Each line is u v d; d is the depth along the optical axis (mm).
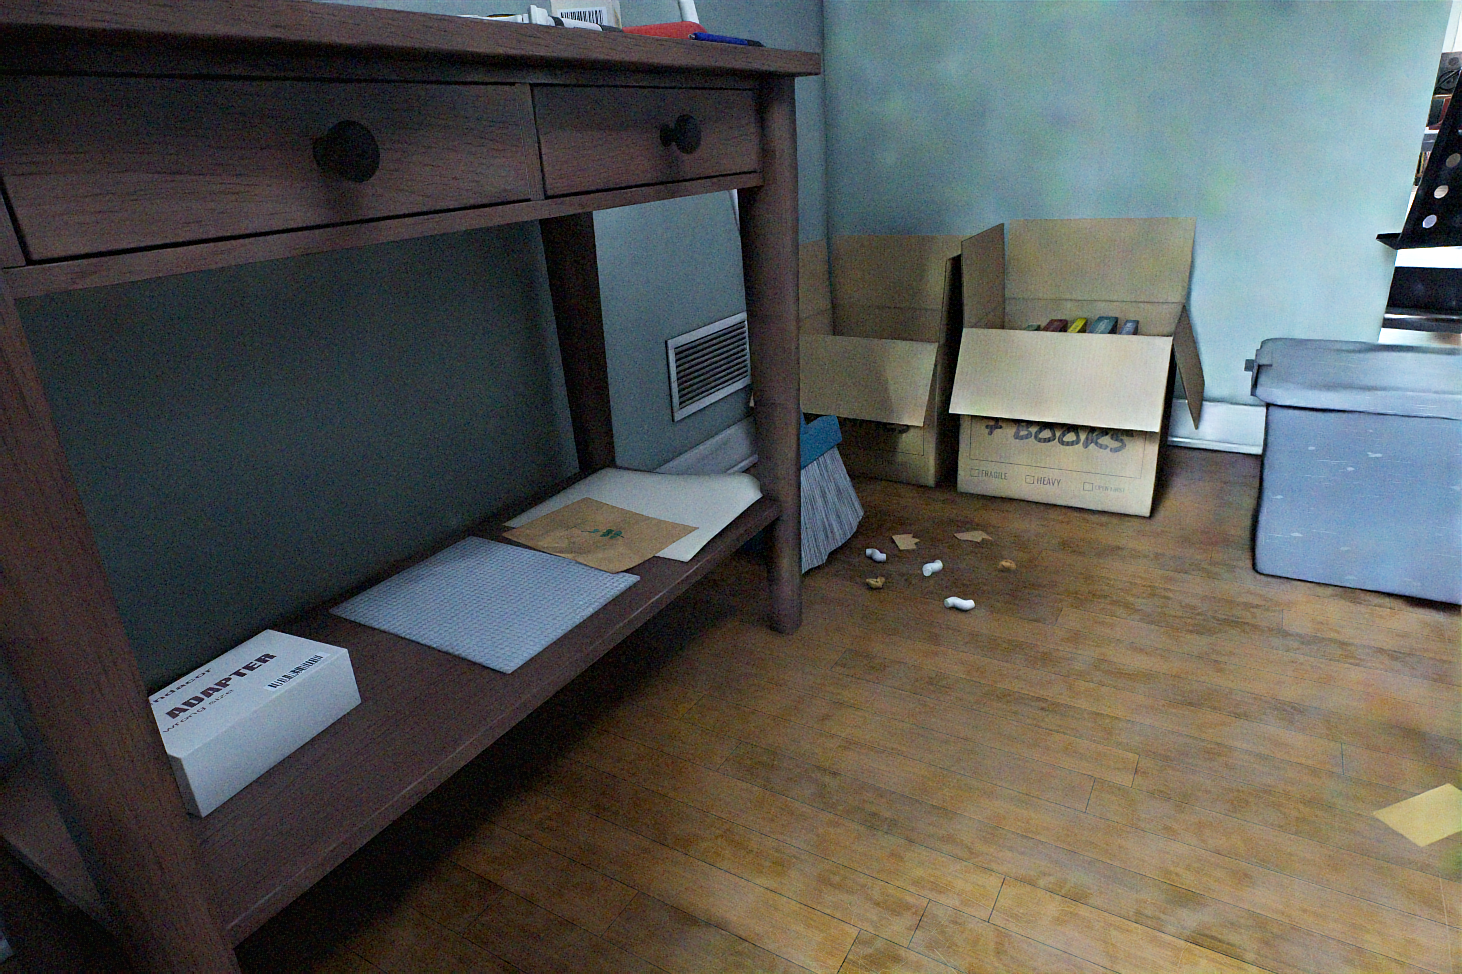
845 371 1631
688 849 844
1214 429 1737
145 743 472
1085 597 1241
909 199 1904
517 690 763
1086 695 1031
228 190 478
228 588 923
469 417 1175
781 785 919
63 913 739
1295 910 739
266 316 916
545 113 671
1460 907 732
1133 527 1441
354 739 712
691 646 1184
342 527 1031
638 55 697
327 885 830
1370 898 745
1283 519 1225
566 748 998
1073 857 806
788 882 799
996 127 1763
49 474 414
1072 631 1161
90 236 425
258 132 487
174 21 409
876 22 1811
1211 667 1067
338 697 736
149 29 401
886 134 1881
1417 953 695
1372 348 1317
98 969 757
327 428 996
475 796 932
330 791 655
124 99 429
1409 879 761
